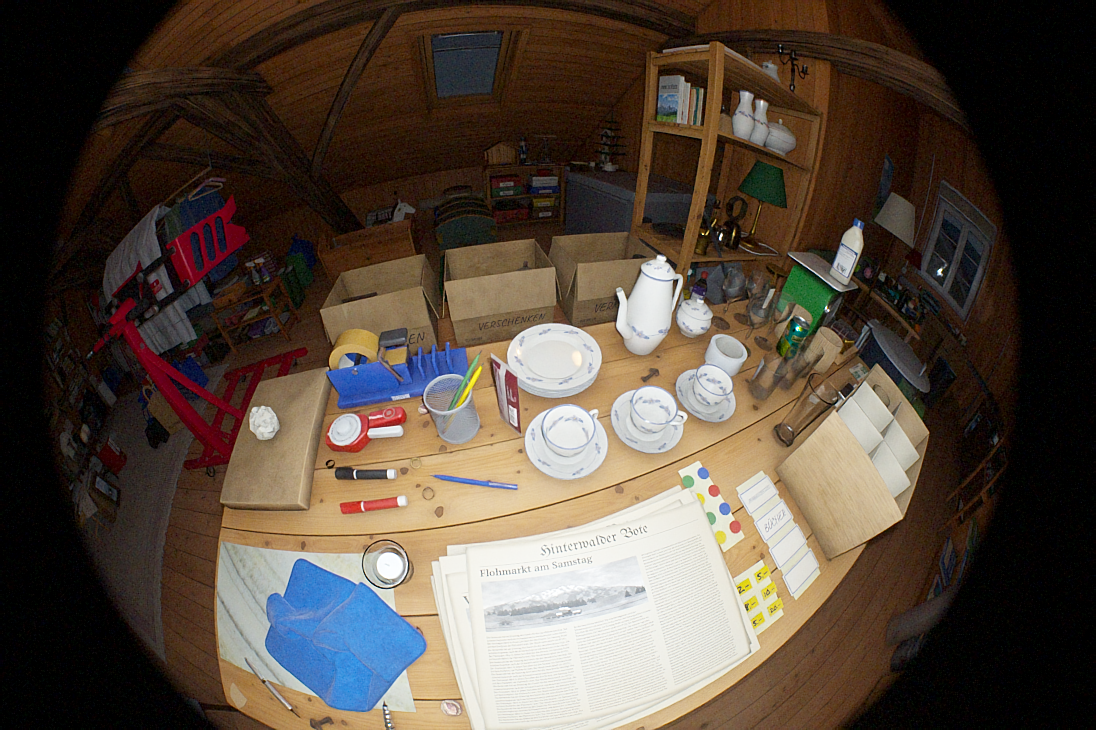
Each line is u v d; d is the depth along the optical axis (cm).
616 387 58.8
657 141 223.7
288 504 34.6
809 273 66.9
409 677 20.0
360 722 11.7
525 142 302.0
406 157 299.3
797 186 103.0
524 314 113.4
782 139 80.1
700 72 81.3
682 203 166.8
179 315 126.8
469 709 16.3
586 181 180.7
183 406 71.9
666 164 240.9
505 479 44.6
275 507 34.6
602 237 132.1
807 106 62.4
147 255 83.2
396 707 15.6
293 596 24.8
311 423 47.1
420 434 50.8
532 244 125.9
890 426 24.5
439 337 120.7
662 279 52.8
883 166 84.9
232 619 16.4
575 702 17.2
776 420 49.2
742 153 131.5
